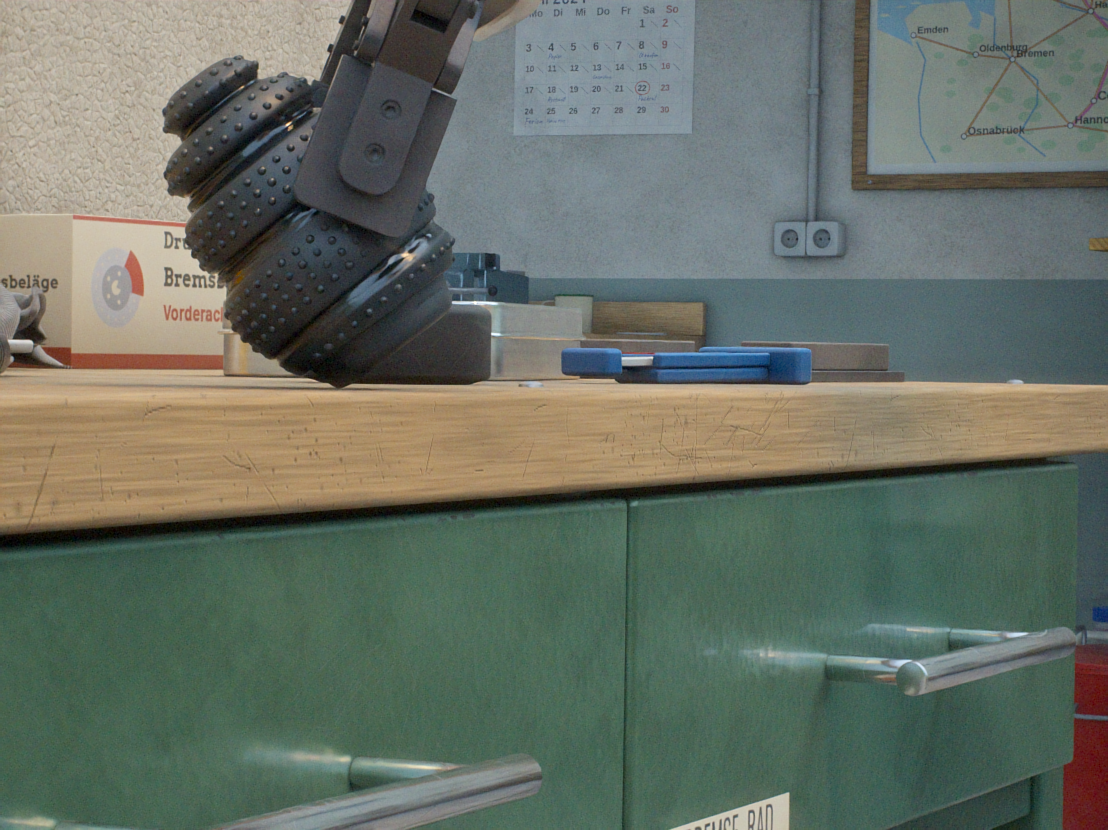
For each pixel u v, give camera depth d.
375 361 0.822
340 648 0.786
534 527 0.881
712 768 0.998
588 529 0.913
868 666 1.076
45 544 0.677
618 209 6.466
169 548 0.716
